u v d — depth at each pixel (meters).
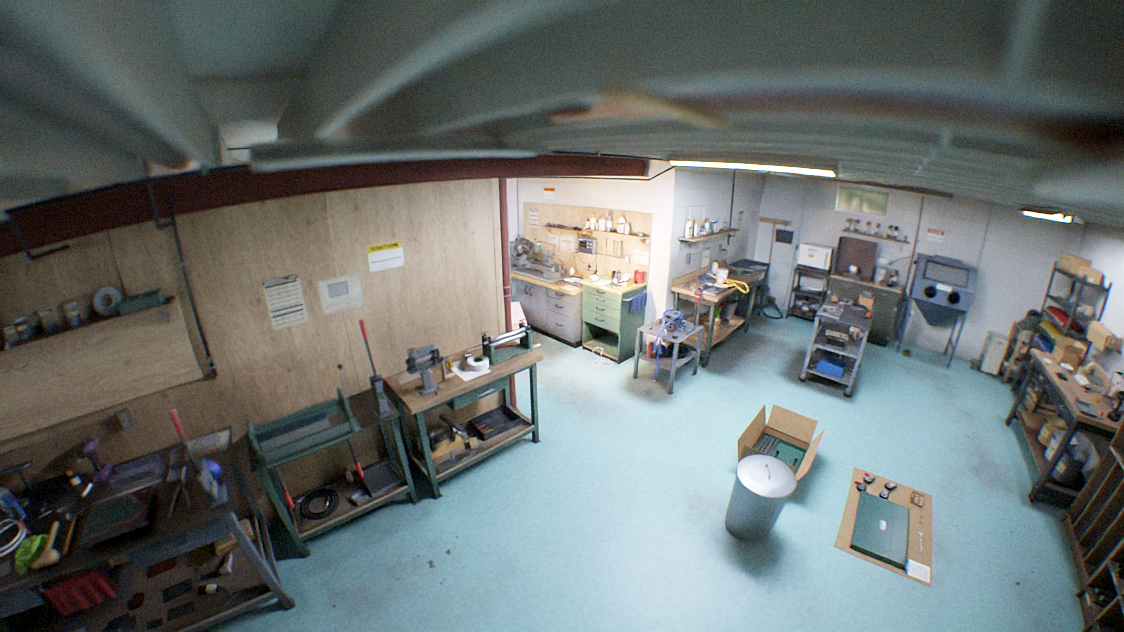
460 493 2.632
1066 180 0.413
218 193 1.627
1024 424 2.357
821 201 5.328
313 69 0.904
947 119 0.486
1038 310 3.162
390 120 1.501
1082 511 1.291
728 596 1.785
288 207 1.881
